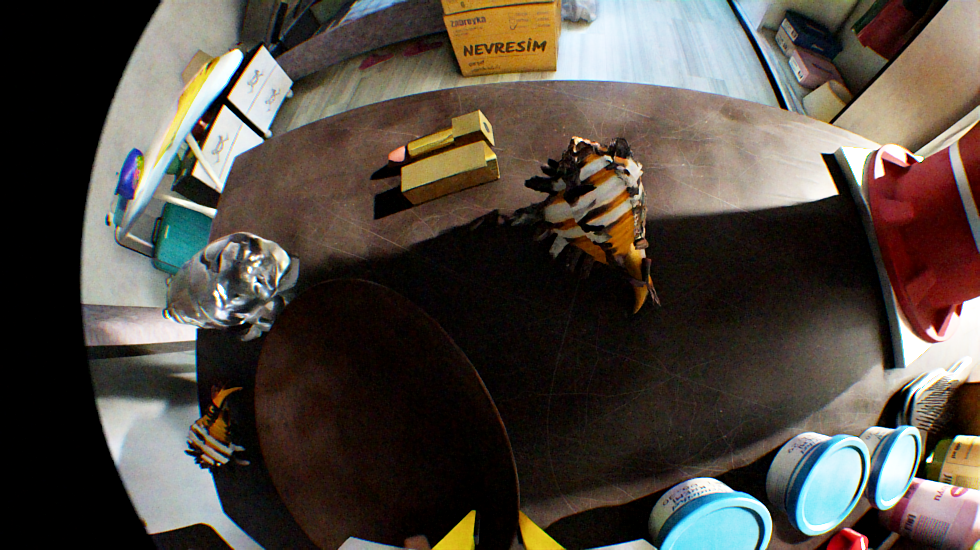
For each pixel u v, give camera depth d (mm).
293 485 100
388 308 135
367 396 154
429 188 172
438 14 1063
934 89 503
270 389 111
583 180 124
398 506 138
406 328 143
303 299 120
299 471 110
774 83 1249
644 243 143
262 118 912
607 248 137
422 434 153
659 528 130
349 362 153
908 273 174
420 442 151
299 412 127
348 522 112
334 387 149
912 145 841
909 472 123
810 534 113
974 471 86
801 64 1117
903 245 180
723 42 1336
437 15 1068
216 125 565
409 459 148
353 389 154
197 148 248
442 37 1234
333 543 93
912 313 169
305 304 122
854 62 1102
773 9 1146
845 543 129
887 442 133
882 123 792
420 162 169
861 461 125
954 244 129
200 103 126
